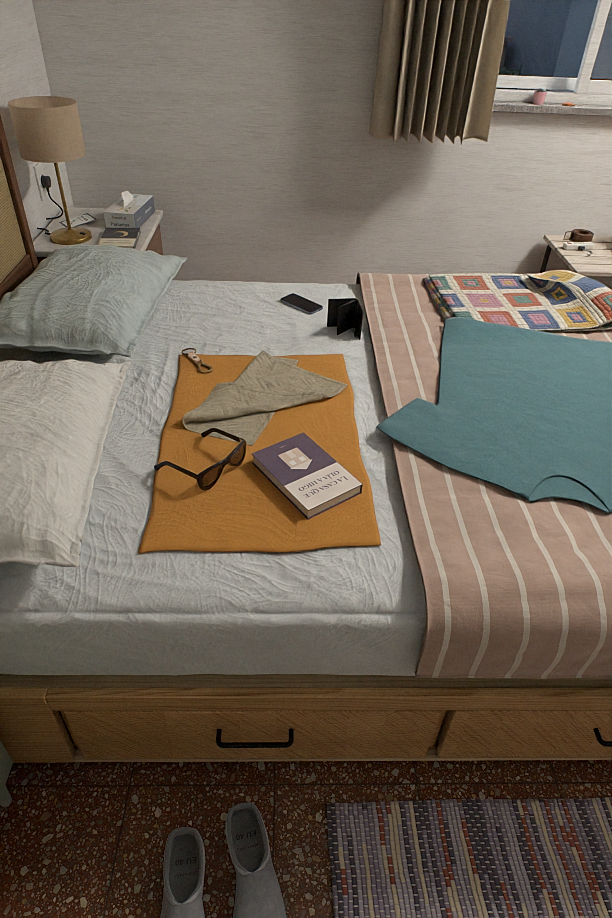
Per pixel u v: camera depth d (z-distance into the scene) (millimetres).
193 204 2568
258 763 1327
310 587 1061
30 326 1517
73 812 1238
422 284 1985
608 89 2363
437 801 1270
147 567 1078
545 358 1634
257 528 1152
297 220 2620
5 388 1228
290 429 1397
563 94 2363
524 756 1289
